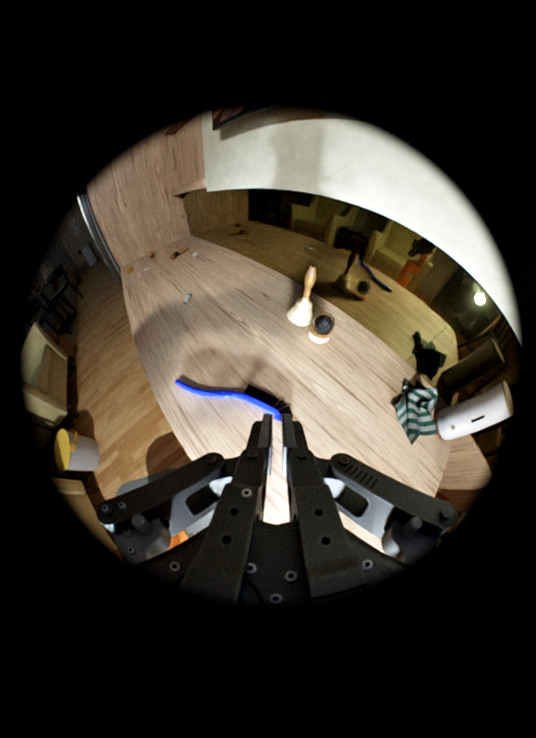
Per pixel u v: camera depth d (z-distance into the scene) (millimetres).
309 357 367
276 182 267
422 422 269
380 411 299
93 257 2207
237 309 443
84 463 393
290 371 345
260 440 74
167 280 537
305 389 324
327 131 99
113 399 743
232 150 231
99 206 295
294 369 348
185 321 412
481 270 91
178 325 403
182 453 652
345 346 391
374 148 87
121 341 995
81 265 2147
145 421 710
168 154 330
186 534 267
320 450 258
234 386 320
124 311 1193
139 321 410
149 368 327
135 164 255
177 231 795
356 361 367
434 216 112
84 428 587
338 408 303
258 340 386
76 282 1707
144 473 556
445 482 362
